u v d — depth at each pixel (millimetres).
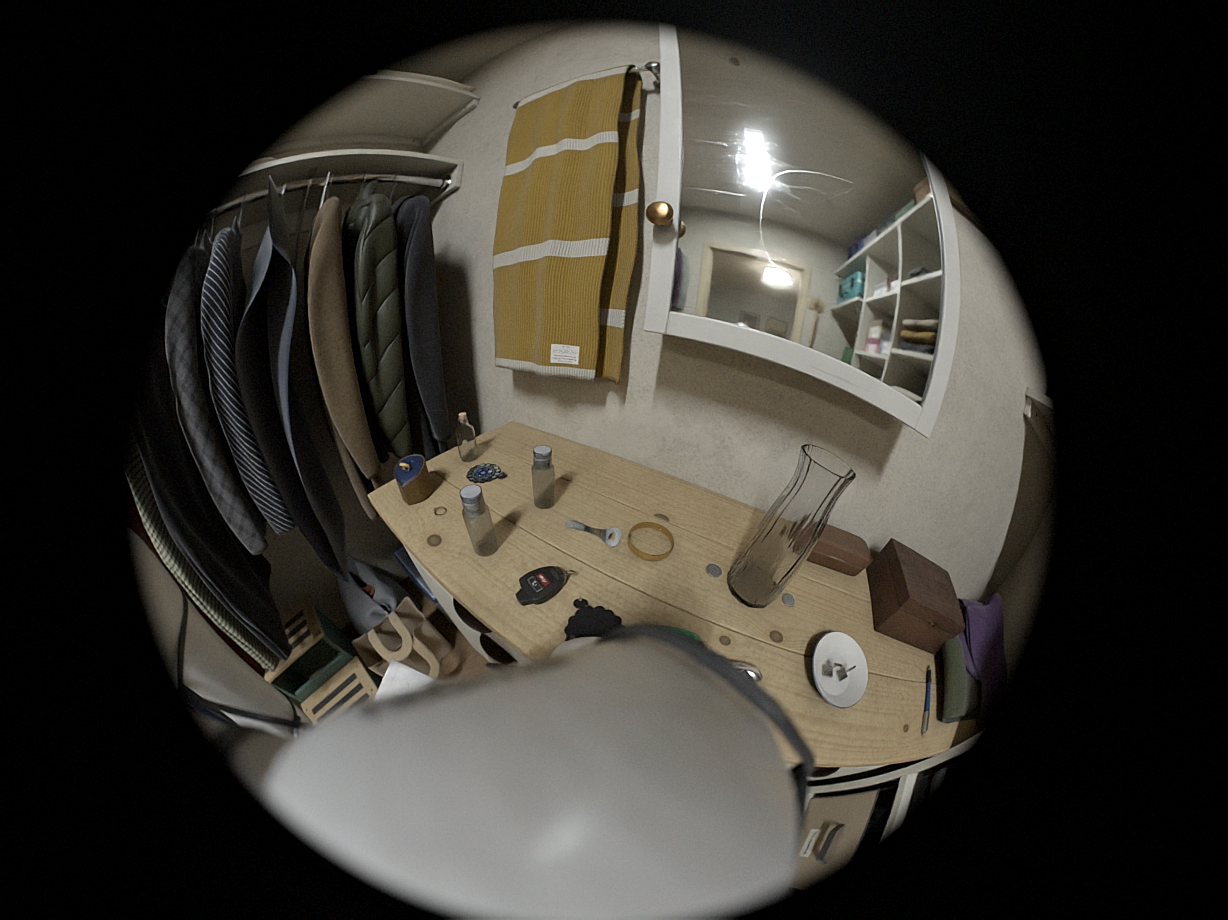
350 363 334
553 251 326
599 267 324
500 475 478
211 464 116
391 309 355
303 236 226
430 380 512
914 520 254
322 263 182
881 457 276
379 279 304
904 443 237
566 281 358
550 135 187
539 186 263
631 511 430
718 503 461
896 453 253
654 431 508
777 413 366
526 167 252
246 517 200
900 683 117
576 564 336
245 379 170
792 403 344
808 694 169
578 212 282
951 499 180
